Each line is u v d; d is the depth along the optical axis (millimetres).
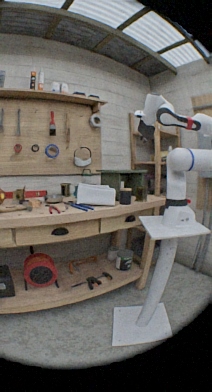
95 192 1079
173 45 1088
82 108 1568
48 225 936
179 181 722
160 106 766
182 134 1615
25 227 889
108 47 1510
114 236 1728
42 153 1456
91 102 1520
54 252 1570
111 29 1090
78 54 1545
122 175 1424
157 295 757
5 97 1322
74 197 1412
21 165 1397
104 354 590
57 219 893
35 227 909
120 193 1111
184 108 1520
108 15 967
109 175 1286
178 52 1192
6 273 1026
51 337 792
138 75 1873
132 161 1810
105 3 796
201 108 1280
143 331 732
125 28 1082
